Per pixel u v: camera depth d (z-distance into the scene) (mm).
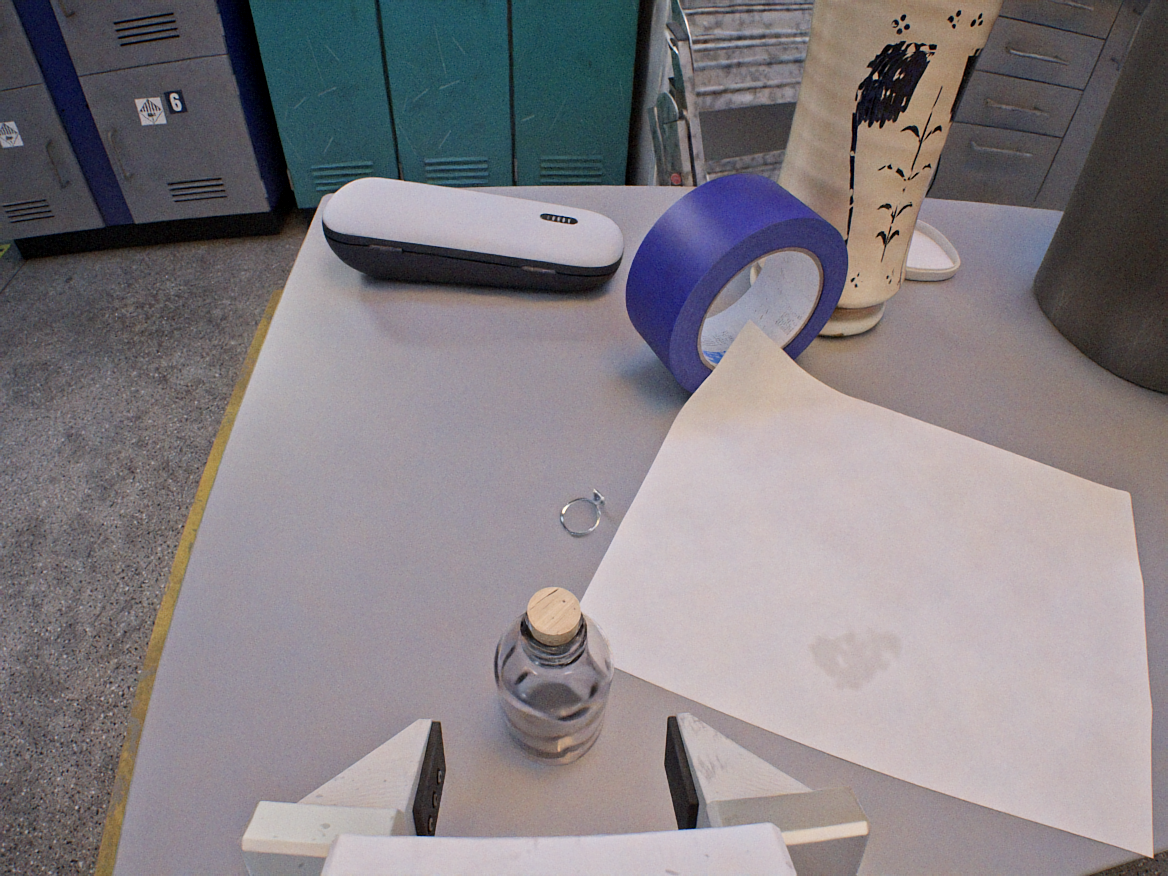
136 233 1766
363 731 253
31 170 1501
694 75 1152
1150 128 323
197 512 1188
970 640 284
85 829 796
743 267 314
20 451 1264
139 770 233
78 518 1161
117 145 1498
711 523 327
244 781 235
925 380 405
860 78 309
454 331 418
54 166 1474
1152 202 336
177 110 1458
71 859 764
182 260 1748
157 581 1086
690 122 1176
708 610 295
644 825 233
